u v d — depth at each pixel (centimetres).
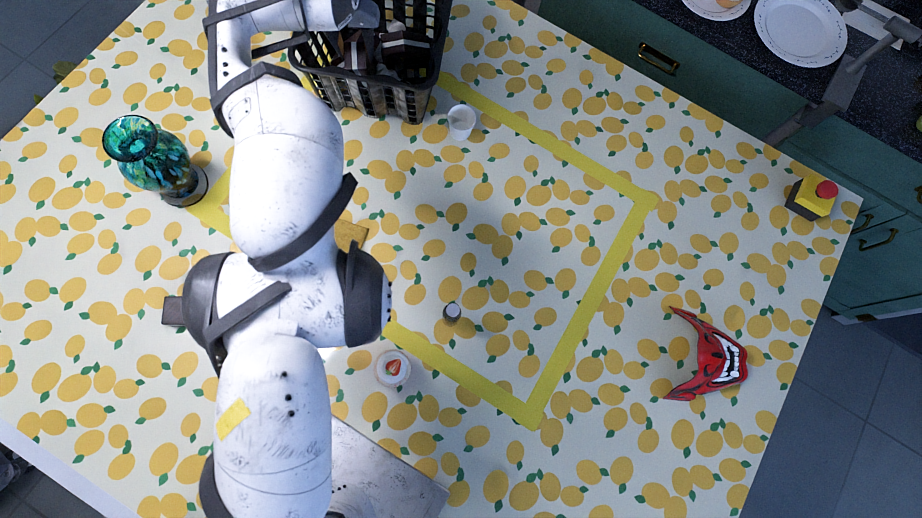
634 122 114.3
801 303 105.4
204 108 107.0
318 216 48.5
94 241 97.6
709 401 98.3
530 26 119.3
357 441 89.7
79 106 104.9
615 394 97.3
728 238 108.2
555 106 113.9
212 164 103.7
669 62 129.9
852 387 182.1
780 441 174.8
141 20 111.6
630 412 96.6
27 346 91.5
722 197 110.8
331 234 51.9
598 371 98.2
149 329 93.9
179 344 93.6
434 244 102.7
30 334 92.1
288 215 46.3
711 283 105.1
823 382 181.7
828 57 112.3
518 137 111.0
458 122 110.2
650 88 117.2
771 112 125.5
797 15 116.4
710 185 111.4
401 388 94.5
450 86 113.1
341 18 62.7
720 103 131.9
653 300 103.1
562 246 104.8
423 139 109.0
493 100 113.0
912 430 179.4
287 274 50.6
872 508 171.0
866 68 114.4
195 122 106.0
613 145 112.3
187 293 50.5
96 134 103.6
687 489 93.5
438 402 94.3
